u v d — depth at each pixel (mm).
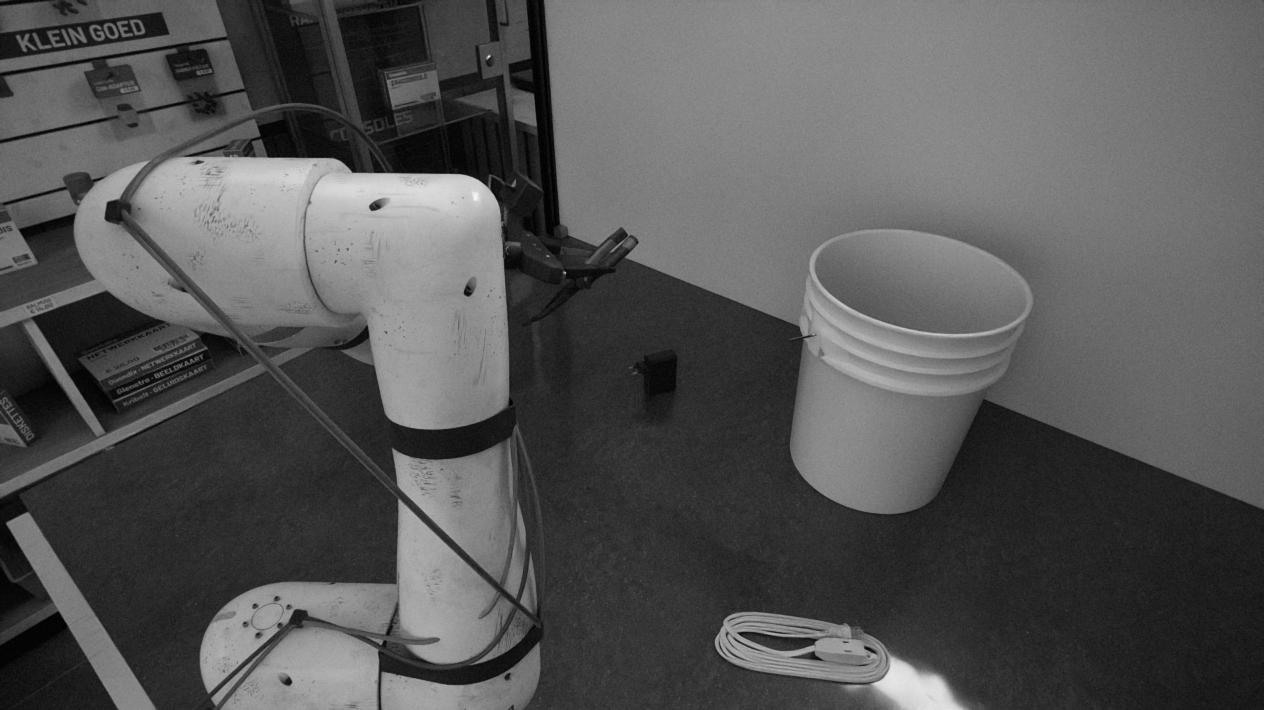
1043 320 1165
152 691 847
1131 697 842
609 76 1517
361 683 586
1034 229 1107
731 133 1385
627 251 1087
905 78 1125
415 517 538
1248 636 909
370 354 800
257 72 1843
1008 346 921
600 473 1147
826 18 1160
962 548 1024
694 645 897
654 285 1649
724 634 900
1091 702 837
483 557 551
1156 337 1068
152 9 1589
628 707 832
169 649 891
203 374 1763
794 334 1481
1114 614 935
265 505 1089
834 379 972
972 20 1026
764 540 1035
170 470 1151
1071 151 1024
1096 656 886
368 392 1319
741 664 870
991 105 1063
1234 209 934
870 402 946
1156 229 1001
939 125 1125
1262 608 943
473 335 485
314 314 470
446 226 451
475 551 546
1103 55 946
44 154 1541
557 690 848
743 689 850
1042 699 840
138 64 1609
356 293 465
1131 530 1051
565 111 1653
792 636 897
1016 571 991
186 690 848
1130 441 1167
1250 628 918
